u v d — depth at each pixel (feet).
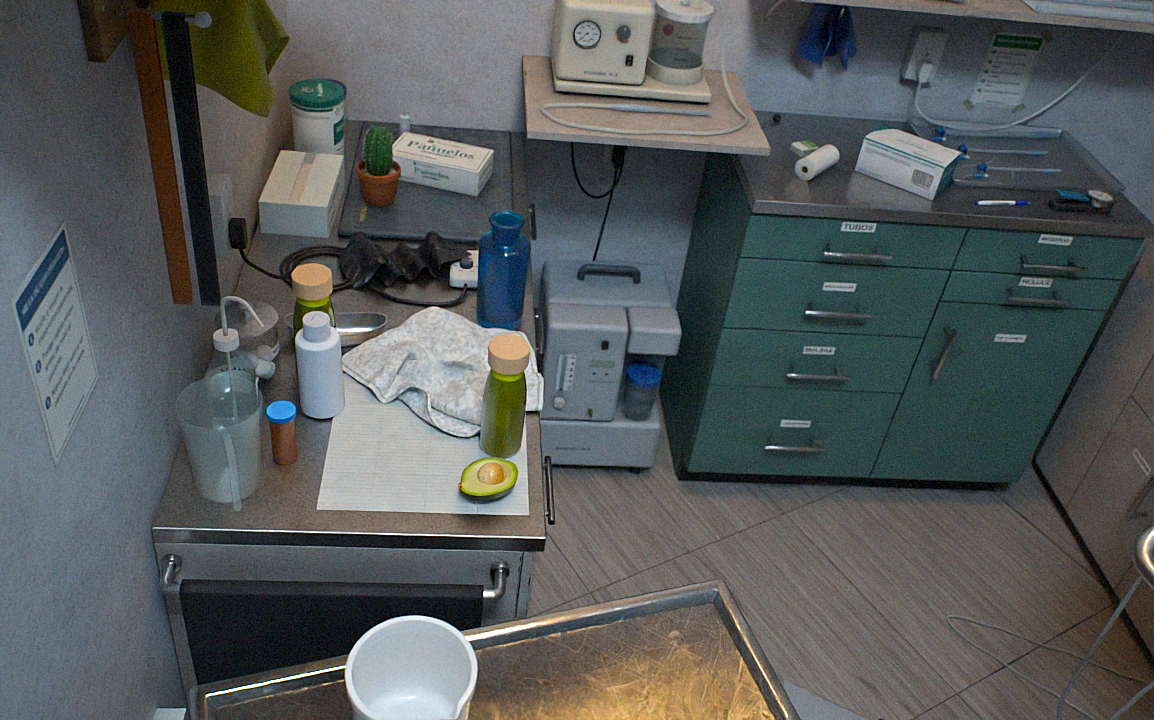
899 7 6.847
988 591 8.313
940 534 8.771
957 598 8.217
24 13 3.085
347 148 7.584
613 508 8.588
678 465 8.905
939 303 7.645
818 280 7.442
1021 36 7.944
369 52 7.689
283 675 3.673
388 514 4.772
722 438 8.347
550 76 7.413
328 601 4.623
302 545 4.684
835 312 7.470
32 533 3.333
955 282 7.533
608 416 8.392
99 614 4.023
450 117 8.051
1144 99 8.348
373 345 5.656
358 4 7.465
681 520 8.565
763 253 7.267
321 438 5.124
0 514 3.086
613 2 6.868
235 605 4.594
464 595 4.679
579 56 7.012
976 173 7.573
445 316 5.824
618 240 8.847
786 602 7.990
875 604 8.073
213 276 4.397
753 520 8.657
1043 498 9.281
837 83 8.088
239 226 5.315
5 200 3.017
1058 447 9.031
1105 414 8.405
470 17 7.577
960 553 8.618
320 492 4.830
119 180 4.012
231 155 5.925
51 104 3.318
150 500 4.641
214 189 5.160
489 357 4.813
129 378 4.255
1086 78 8.200
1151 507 7.802
